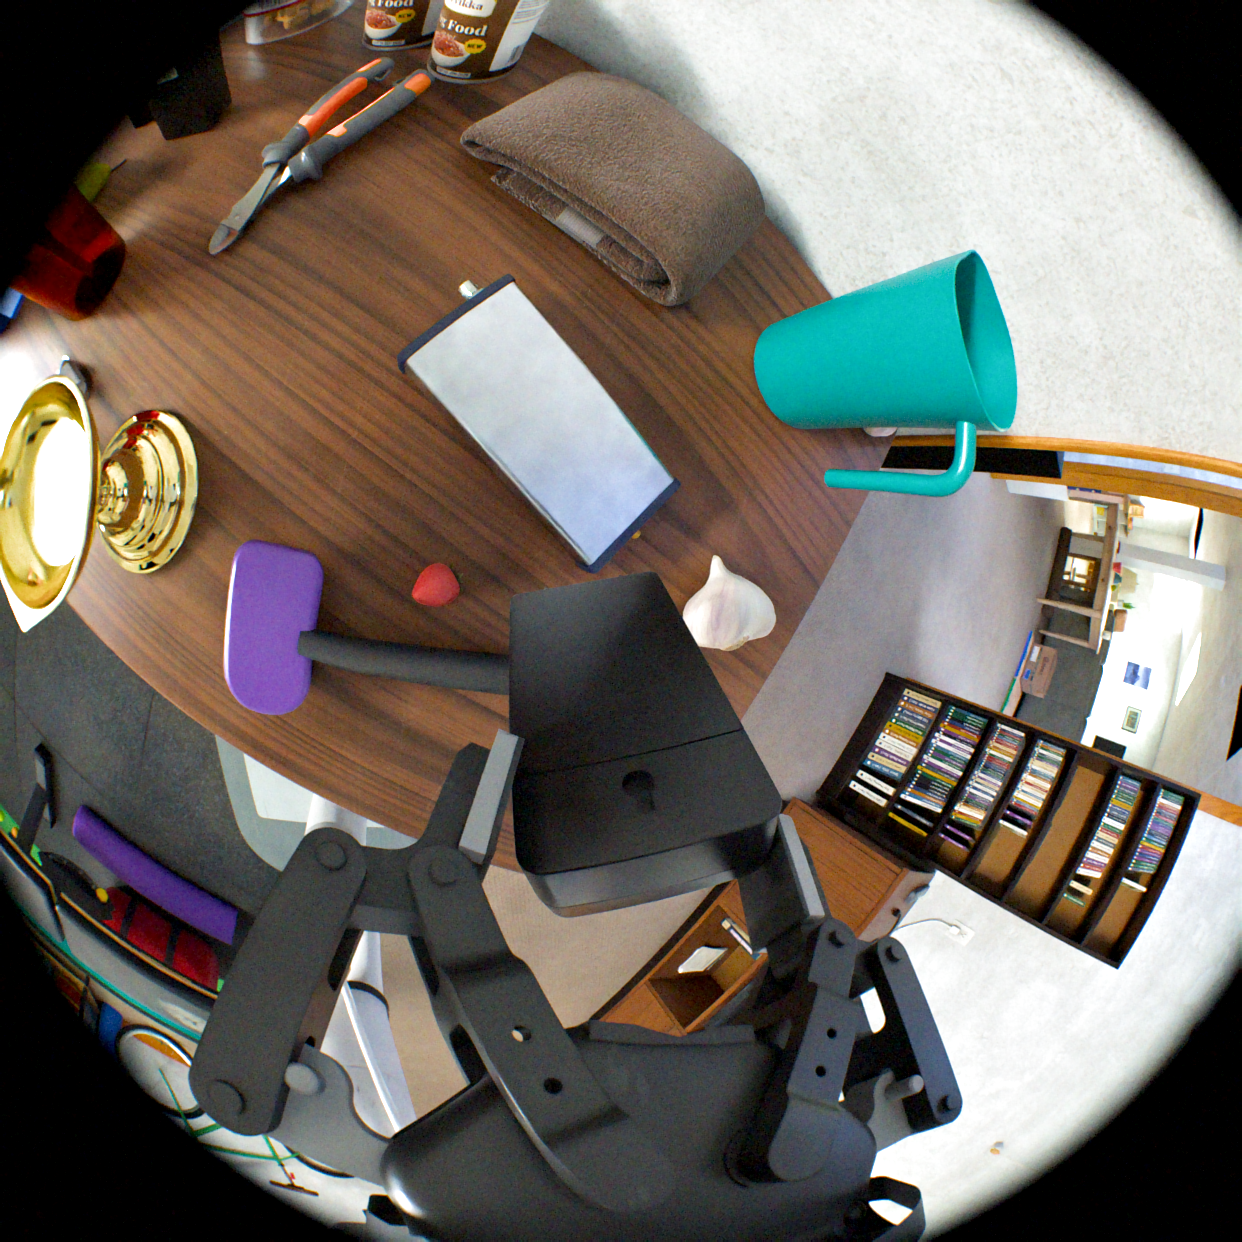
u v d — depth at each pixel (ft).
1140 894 1.706
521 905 3.713
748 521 1.131
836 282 1.131
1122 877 1.852
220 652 0.609
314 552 0.687
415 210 0.606
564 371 0.756
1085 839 2.685
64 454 0.193
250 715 0.655
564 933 4.043
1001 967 2.640
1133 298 0.406
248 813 1.617
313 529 0.679
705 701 0.397
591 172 0.629
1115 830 2.313
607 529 0.859
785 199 0.932
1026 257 0.594
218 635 0.603
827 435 1.216
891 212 0.769
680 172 0.695
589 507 0.834
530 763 0.345
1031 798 3.349
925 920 3.806
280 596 0.585
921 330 0.601
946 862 4.052
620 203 0.670
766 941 0.285
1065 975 1.903
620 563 0.989
